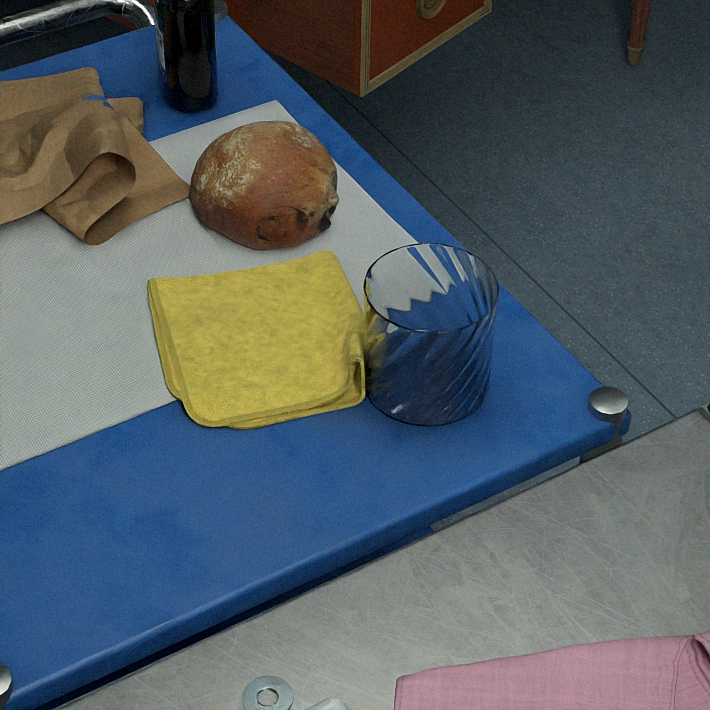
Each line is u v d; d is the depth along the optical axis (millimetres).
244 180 1154
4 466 1030
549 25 2942
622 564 917
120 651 937
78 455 1038
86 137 1182
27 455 1036
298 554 985
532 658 846
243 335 1104
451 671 848
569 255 2500
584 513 942
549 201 2591
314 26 1797
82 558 980
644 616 892
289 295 1131
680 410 2273
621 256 2500
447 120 2736
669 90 2808
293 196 1155
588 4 2993
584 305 2421
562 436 1057
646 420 2259
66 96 1265
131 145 1215
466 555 919
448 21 1876
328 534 997
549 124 2733
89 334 1115
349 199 1221
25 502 1010
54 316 1127
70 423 1057
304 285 1137
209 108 1300
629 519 940
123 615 951
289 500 1015
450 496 1021
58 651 933
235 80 1327
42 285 1149
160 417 1063
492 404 1076
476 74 2831
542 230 2540
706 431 989
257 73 1335
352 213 1209
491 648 875
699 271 2479
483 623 887
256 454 1042
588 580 908
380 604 895
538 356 1108
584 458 1098
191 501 1013
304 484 1025
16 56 2847
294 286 1137
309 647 874
